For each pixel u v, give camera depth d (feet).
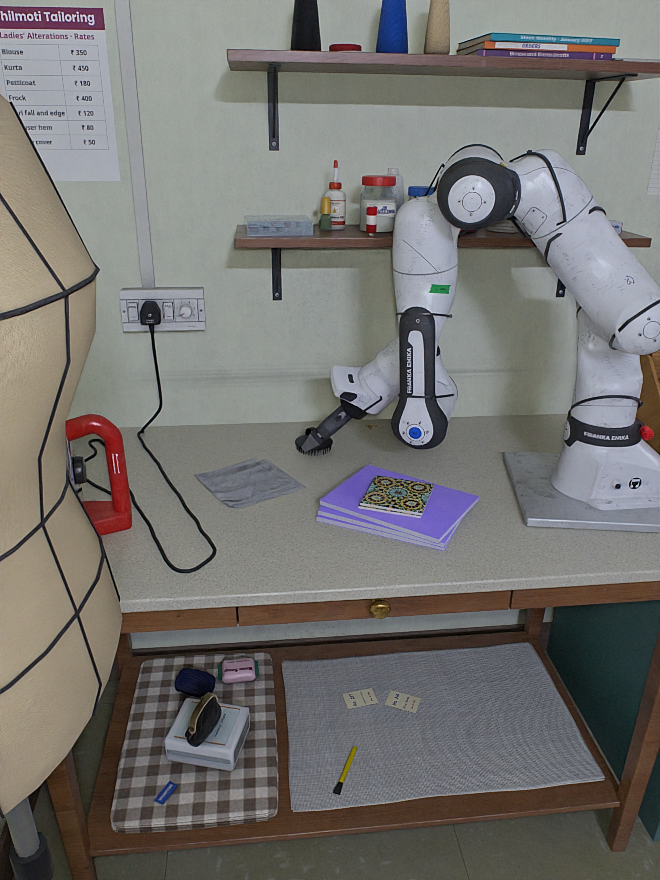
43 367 1.534
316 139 4.472
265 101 4.346
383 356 4.149
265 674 5.493
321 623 6.132
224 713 4.858
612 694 5.271
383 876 4.515
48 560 1.852
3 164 1.560
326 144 4.492
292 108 4.380
